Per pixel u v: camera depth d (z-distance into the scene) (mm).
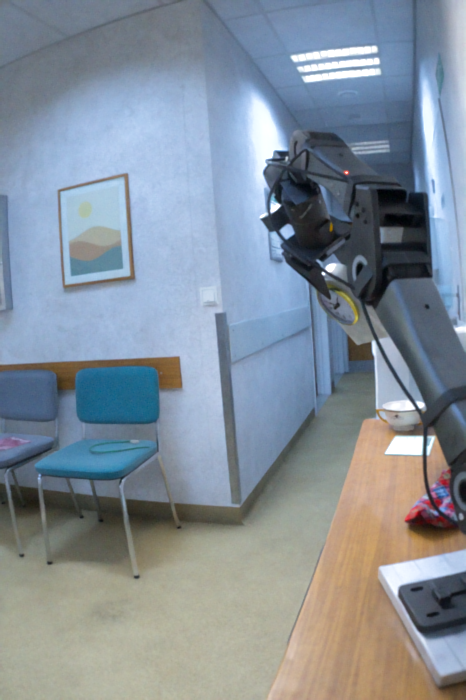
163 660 1441
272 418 3116
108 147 2398
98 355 2574
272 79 3371
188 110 2249
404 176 6164
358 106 4000
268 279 3150
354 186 548
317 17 2426
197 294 2368
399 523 647
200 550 2229
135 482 2620
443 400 452
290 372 3635
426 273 540
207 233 2312
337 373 6690
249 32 2601
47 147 2505
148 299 2445
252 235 2853
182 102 2251
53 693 1242
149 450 2224
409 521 637
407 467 855
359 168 603
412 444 971
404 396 1490
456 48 1427
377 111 4124
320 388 5453
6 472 2161
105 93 2361
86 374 2434
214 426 2438
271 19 2446
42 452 2410
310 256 797
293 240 832
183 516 2560
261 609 1721
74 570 2055
